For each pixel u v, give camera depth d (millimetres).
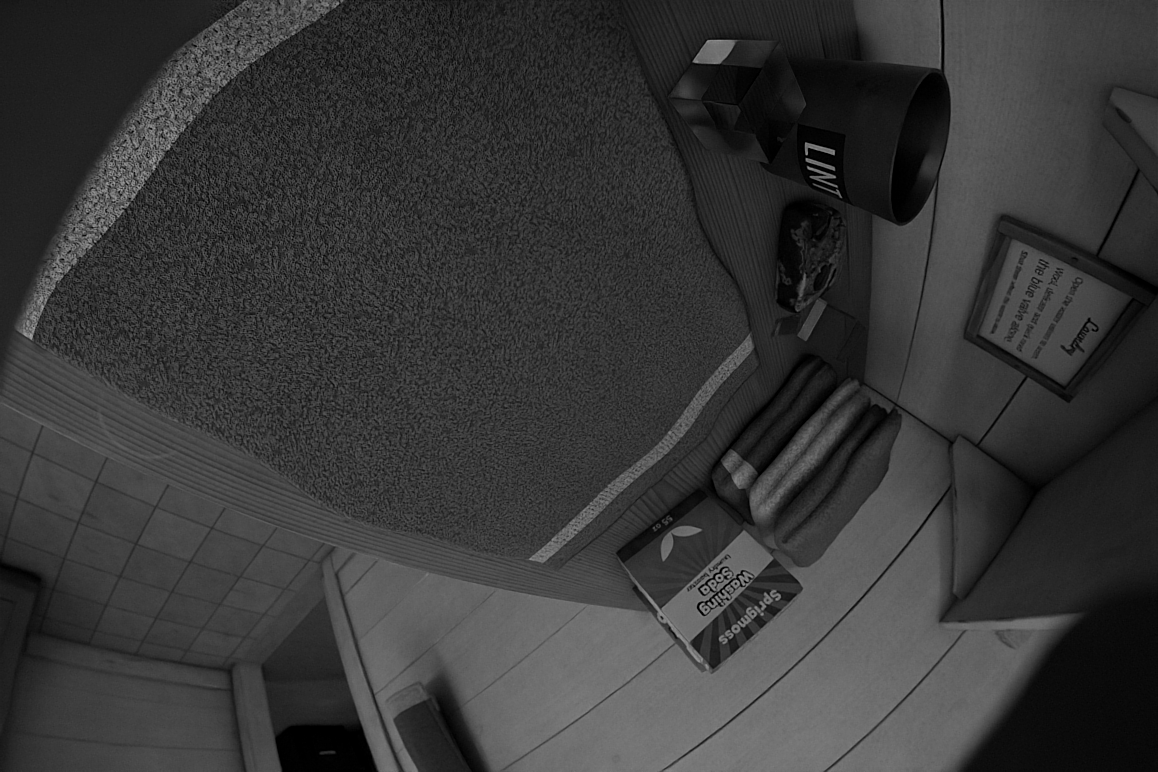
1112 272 239
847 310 607
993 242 365
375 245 217
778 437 567
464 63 186
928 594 616
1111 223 222
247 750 1183
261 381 217
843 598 697
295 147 167
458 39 177
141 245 145
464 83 192
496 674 957
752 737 645
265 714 1372
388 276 230
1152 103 130
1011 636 389
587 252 294
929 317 553
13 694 624
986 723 447
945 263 454
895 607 638
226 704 1335
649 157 275
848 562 725
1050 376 391
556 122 231
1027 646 469
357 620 1262
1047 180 258
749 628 471
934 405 691
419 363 272
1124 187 192
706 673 752
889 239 515
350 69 160
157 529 1008
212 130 140
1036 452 496
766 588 498
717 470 591
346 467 280
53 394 145
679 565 552
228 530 1170
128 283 149
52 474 732
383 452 292
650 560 569
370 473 294
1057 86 193
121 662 1056
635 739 740
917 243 474
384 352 254
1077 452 411
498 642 1001
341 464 276
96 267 135
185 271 164
